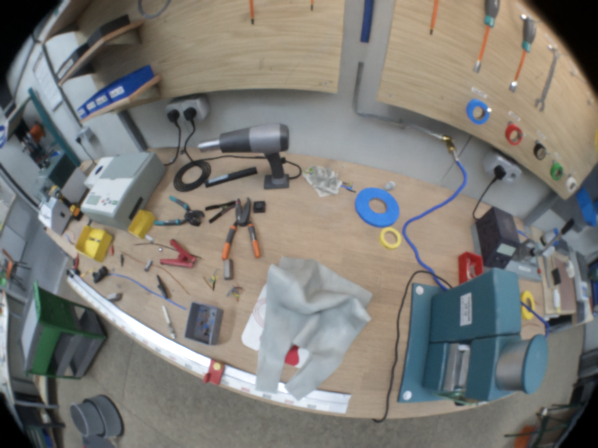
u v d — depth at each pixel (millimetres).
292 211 575
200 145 462
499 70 183
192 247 529
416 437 804
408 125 461
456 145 465
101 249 502
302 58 352
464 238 522
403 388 340
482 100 276
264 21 275
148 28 246
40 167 854
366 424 915
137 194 551
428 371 337
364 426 910
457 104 323
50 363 574
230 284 481
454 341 299
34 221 1832
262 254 516
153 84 390
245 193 610
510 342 175
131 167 550
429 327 400
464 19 133
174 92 464
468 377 212
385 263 497
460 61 228
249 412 981
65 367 664
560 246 449
